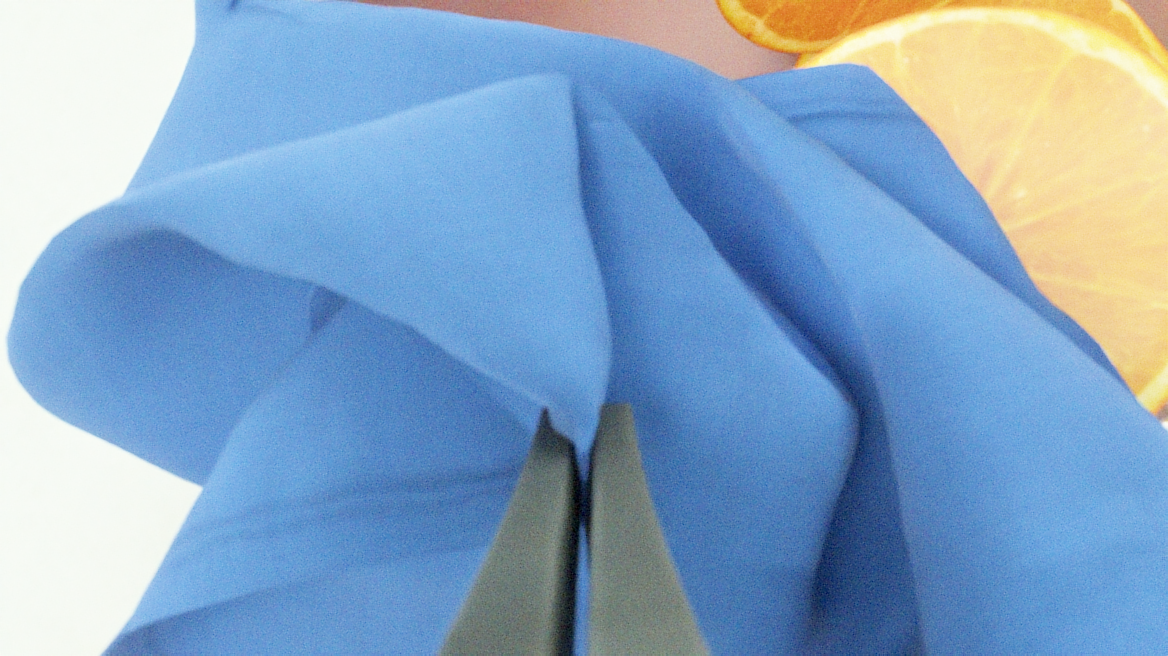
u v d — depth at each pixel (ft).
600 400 0.317
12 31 0.748
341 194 0.274
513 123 0.301
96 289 0.331
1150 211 0.403
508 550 0.233
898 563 0.409
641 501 0.252
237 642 0.410
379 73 0.444
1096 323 0.415
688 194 0.445
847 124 0.440
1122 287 0.410
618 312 0.345
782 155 0.398
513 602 0.212
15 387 0.683
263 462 0.317
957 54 0.429
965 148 0.432
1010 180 0.425
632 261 0.346
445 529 0.322
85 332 0.343
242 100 0.445
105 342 0.349
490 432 0.331
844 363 0.432
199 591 0.309
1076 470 0.303
